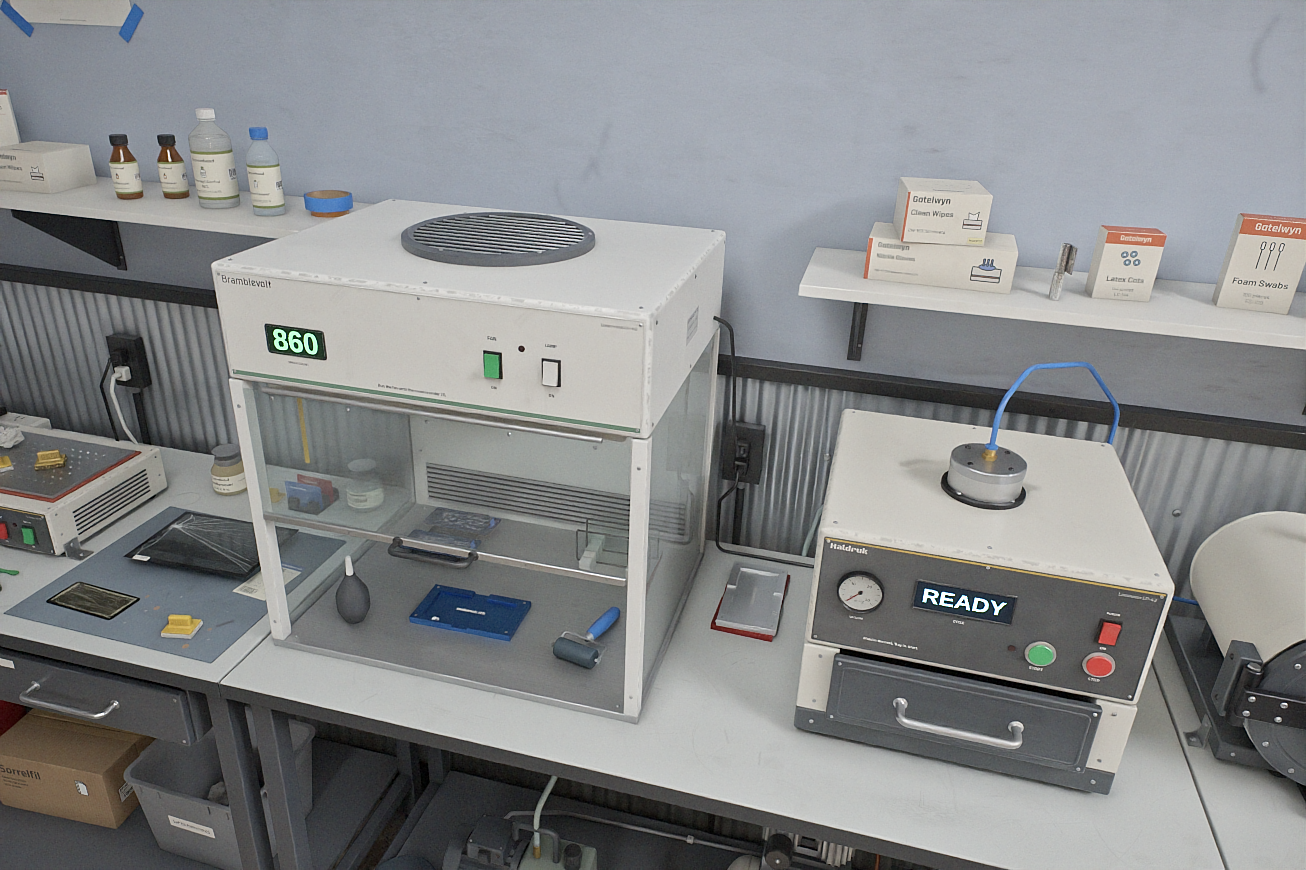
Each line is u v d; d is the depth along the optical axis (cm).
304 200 167.6
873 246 140.5
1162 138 140.8
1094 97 140.9
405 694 141.6
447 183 174.4
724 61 152.7
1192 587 154.3
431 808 212.8
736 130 156.6
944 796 127.1
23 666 156.6
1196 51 135.3
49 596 160.6
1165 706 145.3
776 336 169.4
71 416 221.7
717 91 154.9
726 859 202.9
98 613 156.5
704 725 137.7
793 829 123.9
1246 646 125.0
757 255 164.3
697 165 160.7
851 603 123.8
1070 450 145.0
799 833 123.9
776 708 141.6
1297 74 133.3
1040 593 116.5
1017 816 124.4
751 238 163.3
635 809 225.1
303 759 198.7
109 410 207.7
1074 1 136.7
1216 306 135.3
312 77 173.0
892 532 120.6
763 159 157.3
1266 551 138.8
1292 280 130.7
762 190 159.5
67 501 170.3
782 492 180.1
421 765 237.9
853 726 132.5
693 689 144.8
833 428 171.5
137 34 178.9
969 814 124.4
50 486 172.9
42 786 204.1
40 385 220.2
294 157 180.6
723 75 153.6
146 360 207.9
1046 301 134.8
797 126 153.8
